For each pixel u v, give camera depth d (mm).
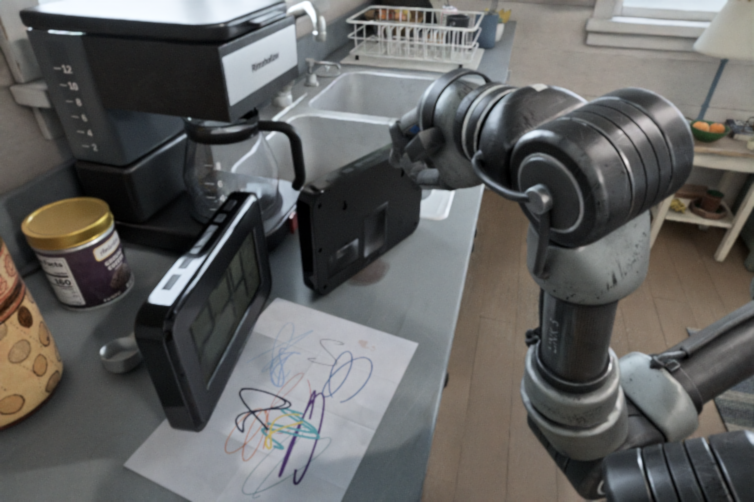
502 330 1859
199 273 431
